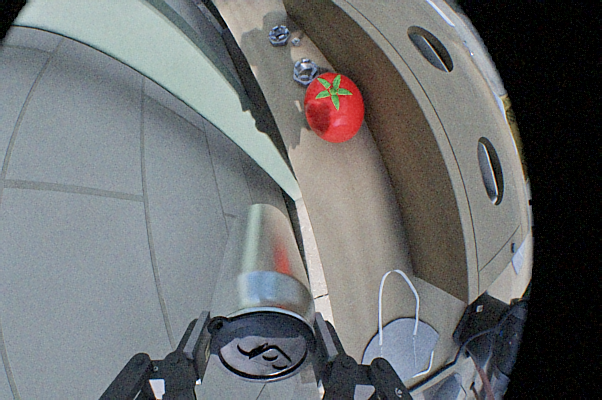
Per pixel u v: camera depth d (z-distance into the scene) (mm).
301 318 72
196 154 360
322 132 191
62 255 107
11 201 56
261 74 278
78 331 104
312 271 1038
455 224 66
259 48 278
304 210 1059
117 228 171
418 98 69
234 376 93
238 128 361
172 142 297
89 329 114
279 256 96
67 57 97
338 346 78
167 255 230
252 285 82
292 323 70
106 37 96
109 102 179
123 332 146
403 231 177
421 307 158
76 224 126
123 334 145
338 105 156
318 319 95
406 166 130
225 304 85
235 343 82
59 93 100
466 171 50
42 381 53
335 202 228
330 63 209
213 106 283
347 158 216
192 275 262
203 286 276
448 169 62
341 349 76
